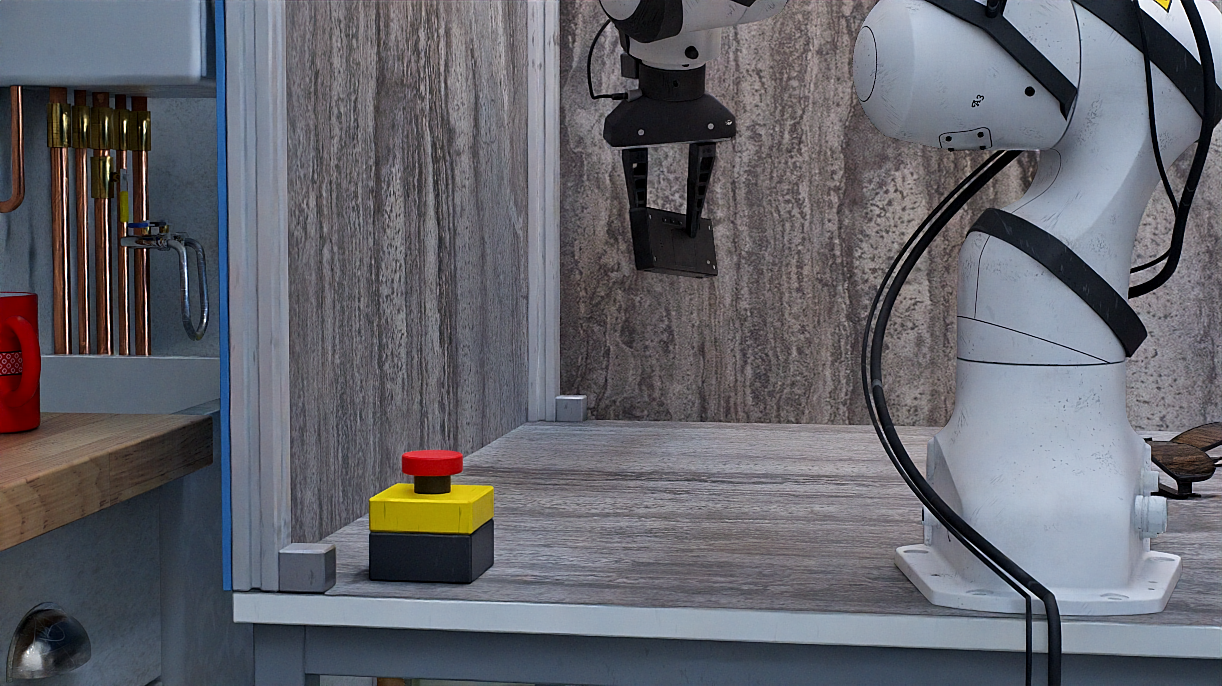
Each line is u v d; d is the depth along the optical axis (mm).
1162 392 2121
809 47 2152
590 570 1360
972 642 1218
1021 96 1293
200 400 2128
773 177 2168
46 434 1404
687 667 1257
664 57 1867
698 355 2195
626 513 1594
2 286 2600
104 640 1425
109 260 2730
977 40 1282
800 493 1697
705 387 2196
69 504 1261
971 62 1282
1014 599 1226
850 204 2157
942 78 1283
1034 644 1212
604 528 1525
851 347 2168
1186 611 1233
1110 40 1299
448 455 1337
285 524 1301
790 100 2159
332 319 1493
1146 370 2122
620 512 1598
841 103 2151
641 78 1908
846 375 2171
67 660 1294
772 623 1236
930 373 2157
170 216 3103
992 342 1323
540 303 2194
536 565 1377
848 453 1947
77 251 2661
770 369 2184
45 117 2725
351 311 1540
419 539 1315
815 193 2162
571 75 2194
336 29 1493
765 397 2187
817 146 2158
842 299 2166
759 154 2168
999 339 1319
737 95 2167
